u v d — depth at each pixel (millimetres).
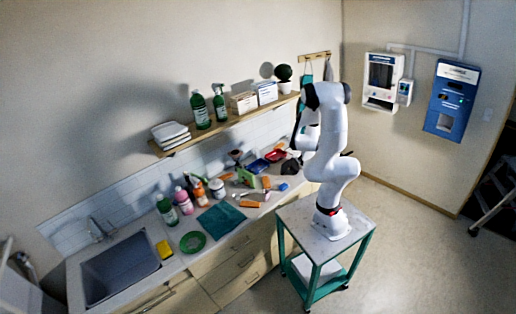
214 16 1079
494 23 820
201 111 1074
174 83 1098
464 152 1413
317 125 1162
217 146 1447
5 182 625
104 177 1007
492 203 1648
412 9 1275
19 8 454
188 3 953
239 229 1092
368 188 2329
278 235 1280
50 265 874
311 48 1701
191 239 1050
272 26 1361
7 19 438
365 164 2448
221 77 1276
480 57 1016
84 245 1011
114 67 856
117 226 1138
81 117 831
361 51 1863
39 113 679
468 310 935
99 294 894
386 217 1930
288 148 1702
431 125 1426
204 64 1169
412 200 2035
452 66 1098
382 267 1498
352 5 1673
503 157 1279
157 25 907
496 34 843
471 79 1018
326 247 921
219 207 1226
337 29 1842
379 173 2326
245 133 1569
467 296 1024
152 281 848
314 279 942
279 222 1188
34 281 769
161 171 1233
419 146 1789
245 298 1481
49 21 567
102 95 867
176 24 967
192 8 980
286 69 1369
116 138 990
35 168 728
